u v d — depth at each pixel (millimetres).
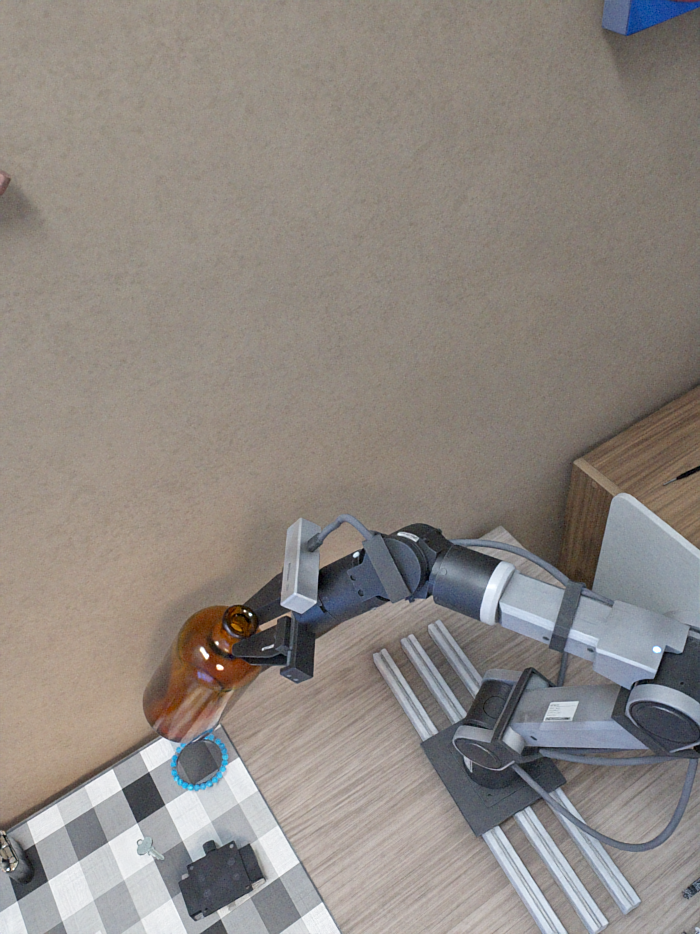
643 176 981
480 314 966
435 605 1187
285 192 714
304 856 971
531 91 802
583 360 1157
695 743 646
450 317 939
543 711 821
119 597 911
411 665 1126
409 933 906
